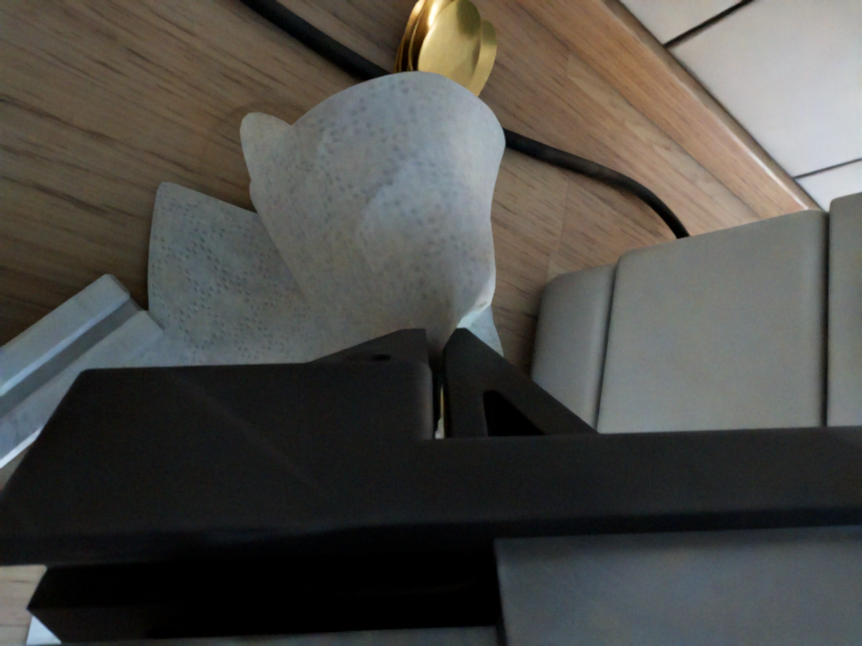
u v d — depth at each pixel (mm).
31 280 143
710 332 175
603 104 301
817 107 301
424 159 100
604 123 299
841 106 297
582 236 279
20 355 124
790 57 273
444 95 109
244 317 173
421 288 95
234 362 170
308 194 110
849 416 139
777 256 166
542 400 80
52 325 128
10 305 140
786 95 297
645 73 291
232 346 170
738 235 178
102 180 155
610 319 211
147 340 139
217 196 173
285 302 179
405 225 97
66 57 153
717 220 364
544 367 228
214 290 169
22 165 144
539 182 263
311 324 172
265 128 144
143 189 161
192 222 167
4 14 145
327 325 138
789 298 159
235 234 174
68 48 153
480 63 228
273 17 185
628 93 307
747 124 324
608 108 303
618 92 309
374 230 99
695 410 171
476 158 115
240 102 181
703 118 315
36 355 125
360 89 102
